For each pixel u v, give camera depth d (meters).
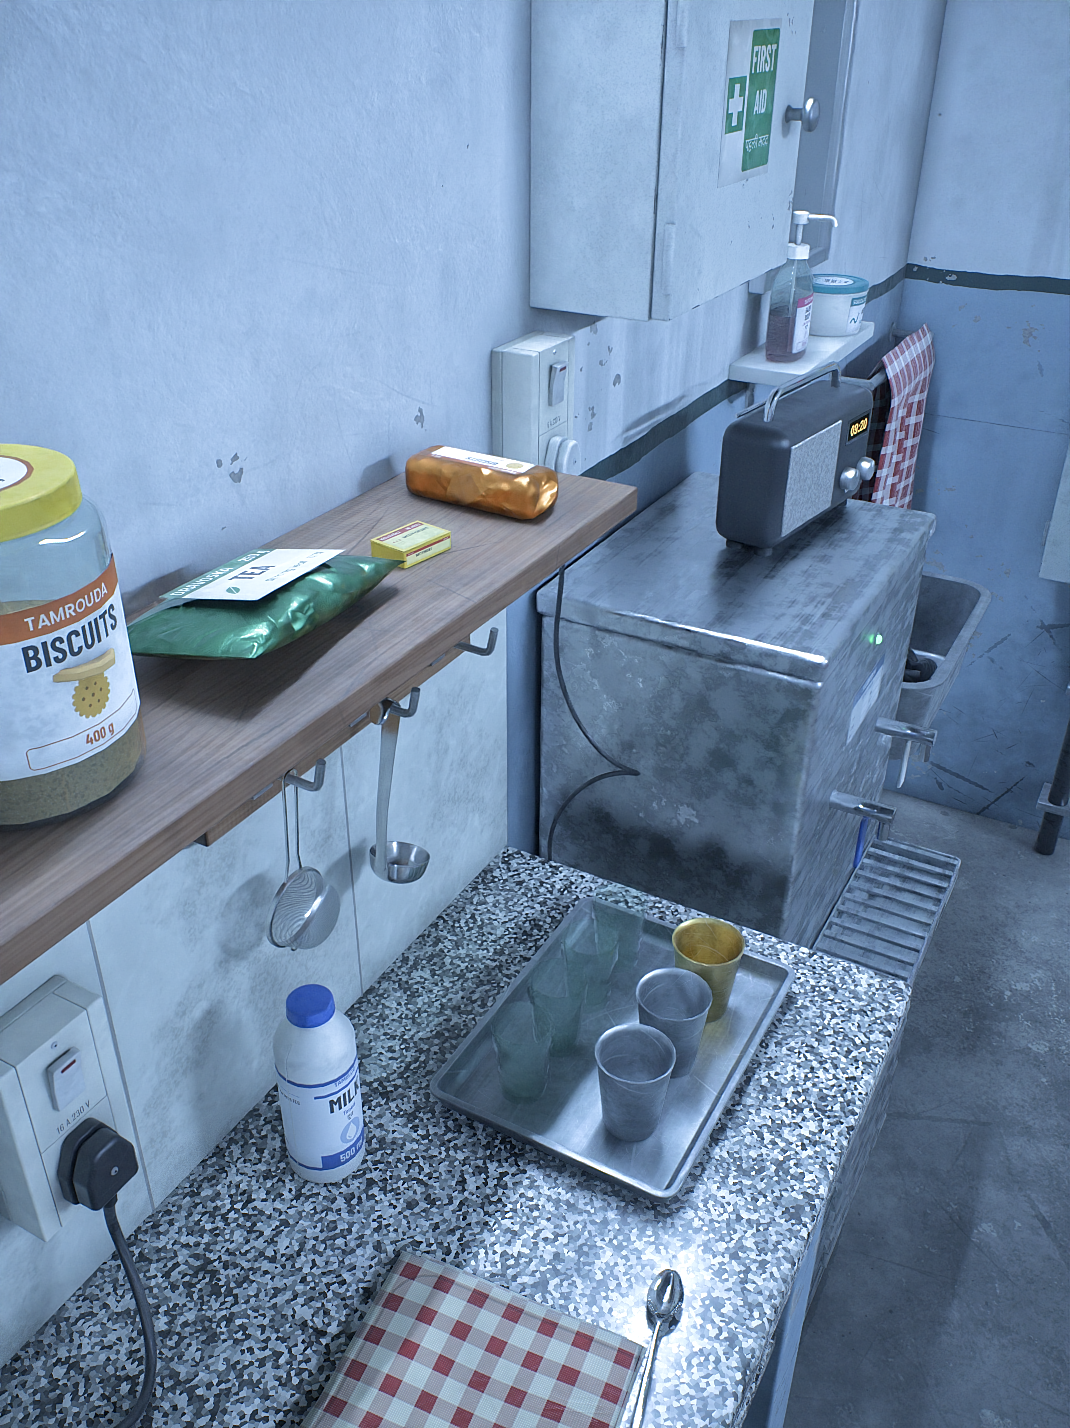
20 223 0.703
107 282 0.767
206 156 0.812
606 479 1.499
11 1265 0.908
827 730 1.357
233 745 0.708
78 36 0.705
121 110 0.744
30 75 0.685
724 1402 0.908
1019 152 2.344
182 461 0.864
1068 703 2.775
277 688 0.765
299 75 0.868
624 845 1.500
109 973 0.921
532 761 1.519
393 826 1.241
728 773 1.376
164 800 0.660
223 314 0.862
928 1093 2.253
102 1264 1.004
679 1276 0.985
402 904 1.300
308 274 0.929
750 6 1.146
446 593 0.886
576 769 1.484
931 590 2.193
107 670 0.630
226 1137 1.115
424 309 1.073
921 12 2.164
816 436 1.438
